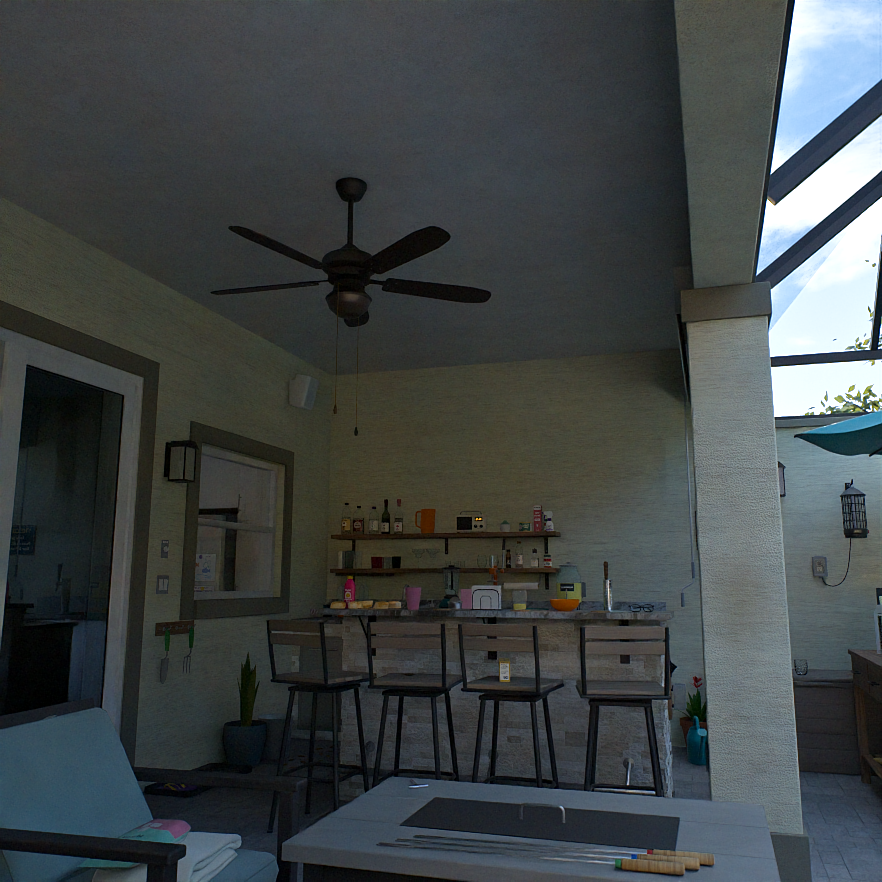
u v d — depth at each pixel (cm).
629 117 343.7
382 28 288.7
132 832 235.8
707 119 251.2
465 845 193.4
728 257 358.1
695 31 211.0
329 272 389.6
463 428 729.4
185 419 553.9
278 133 356.6
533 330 636.0
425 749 466.7
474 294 414.1
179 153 373.5
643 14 281.3
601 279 528.2
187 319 561.9
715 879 173.1
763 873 176.8
